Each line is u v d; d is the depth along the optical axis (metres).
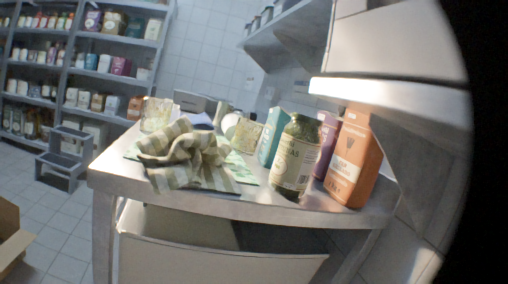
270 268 0.561
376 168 0.437
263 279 0.570
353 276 0.515
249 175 0.530
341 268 0.520
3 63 1.937
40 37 2.369
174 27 2.485
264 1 2.264
